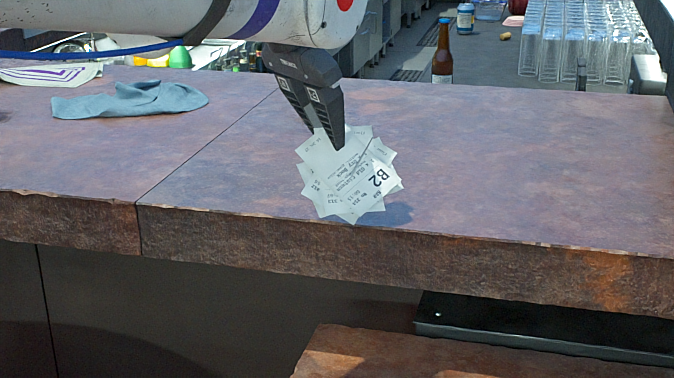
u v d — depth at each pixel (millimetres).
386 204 1120
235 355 1547
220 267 1479
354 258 1082
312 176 1035
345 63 5555
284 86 1027
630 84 1942
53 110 1519
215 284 1496
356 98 1620
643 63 1961
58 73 1790
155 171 1247
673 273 979
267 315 1493
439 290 1067
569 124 1451
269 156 1306
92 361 1647
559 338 1165
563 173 1225
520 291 1038
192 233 1132
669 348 1139
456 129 1429
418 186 1181
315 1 685
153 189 1178
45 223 1194
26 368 1702
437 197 1142
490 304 1256
